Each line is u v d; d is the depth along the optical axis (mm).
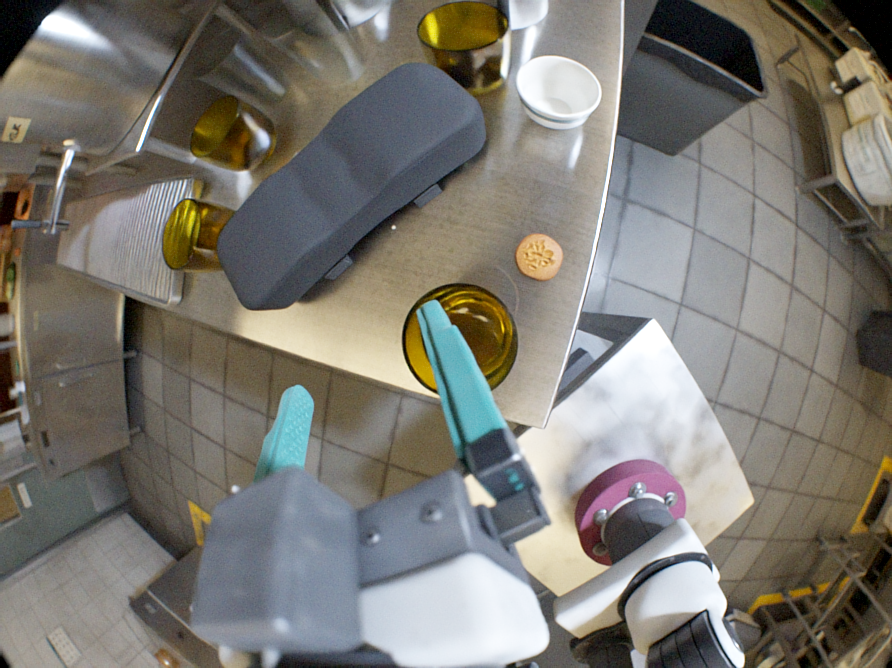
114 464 1790
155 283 340
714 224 919
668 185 932
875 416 767
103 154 221
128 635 907
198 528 1707
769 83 639
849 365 815
